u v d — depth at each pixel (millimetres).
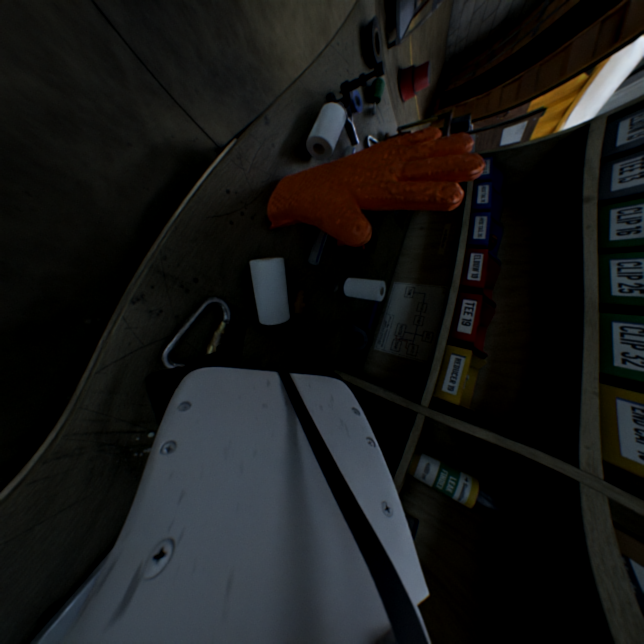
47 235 543
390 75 2145
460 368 383
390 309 744
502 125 1366
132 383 194
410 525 356
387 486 66
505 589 321
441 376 398
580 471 235
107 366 173
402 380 623
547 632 256
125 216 698
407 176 177
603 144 378
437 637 356
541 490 287
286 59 1049
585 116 3366
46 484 150
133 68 609
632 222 306
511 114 3260
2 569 149
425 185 155
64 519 163
